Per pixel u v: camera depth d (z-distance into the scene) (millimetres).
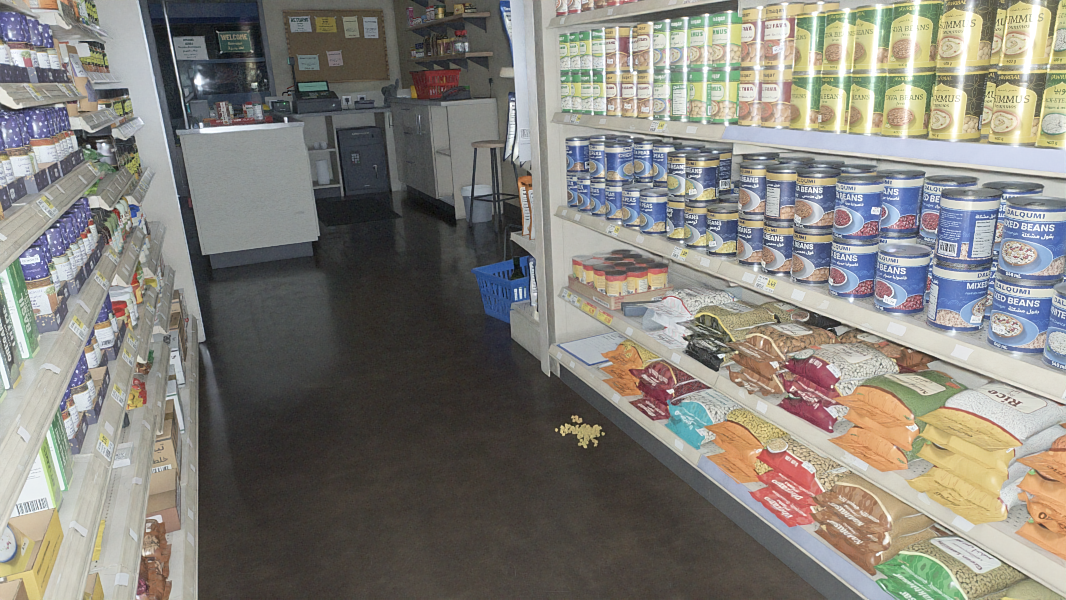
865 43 1307
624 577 1688
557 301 2712
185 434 2154
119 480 1467
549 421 2442
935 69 1200
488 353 3053
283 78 7838
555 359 2639
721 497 1897
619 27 2076
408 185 7325
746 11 1561
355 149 7203
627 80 2049
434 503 2013
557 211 2567
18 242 901
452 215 6007
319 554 1826
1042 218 1090
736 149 1697
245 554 1842
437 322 3462
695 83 1774
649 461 2168
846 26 1355
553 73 2481
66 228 1327
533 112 2521
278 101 6906
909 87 1250
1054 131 1038
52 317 1094
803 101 1468
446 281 4130
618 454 2215
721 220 1772
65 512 998
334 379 2872
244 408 2659
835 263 1449
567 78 2391
